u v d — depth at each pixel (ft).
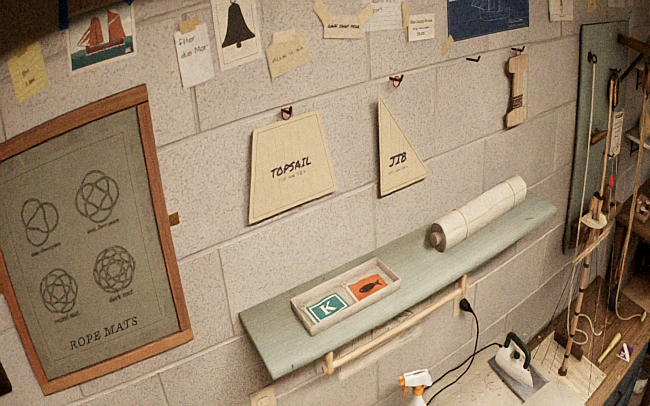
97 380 3.093
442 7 3.683
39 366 2.743
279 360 3.125
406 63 3.667
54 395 2.919
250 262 3.488
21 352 2.693
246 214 3.357
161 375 3.372
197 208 3.152
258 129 3.118
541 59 4.531
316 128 3.336
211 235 3.264
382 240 4.084
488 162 4.512
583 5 4.726
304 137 3.309
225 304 3.494
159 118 2.839
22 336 2.620
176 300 3.199
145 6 2.578
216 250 3.330
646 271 8.093
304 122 3.275
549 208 4.271
